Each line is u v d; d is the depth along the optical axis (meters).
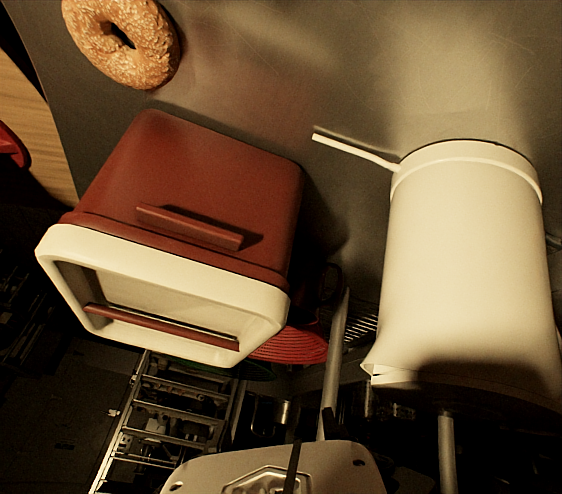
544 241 0.317
